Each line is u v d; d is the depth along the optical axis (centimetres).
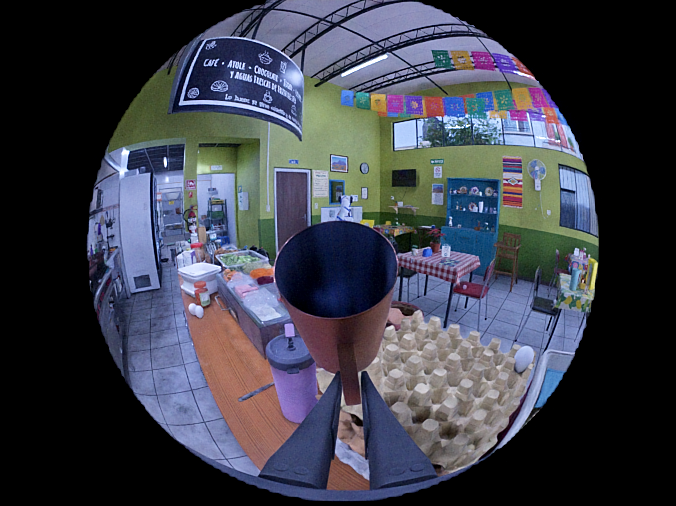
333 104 494.7
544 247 338.6
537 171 313.4
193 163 330.1
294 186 480.5
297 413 42.4
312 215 512.5
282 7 168.3
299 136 290.5
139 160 410.9
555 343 166.2
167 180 691.6
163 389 124.3
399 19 210.6
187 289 107.7
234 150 512.8
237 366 62.2
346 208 316.6
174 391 128.4
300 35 265.9
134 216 277.7
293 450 5.6
